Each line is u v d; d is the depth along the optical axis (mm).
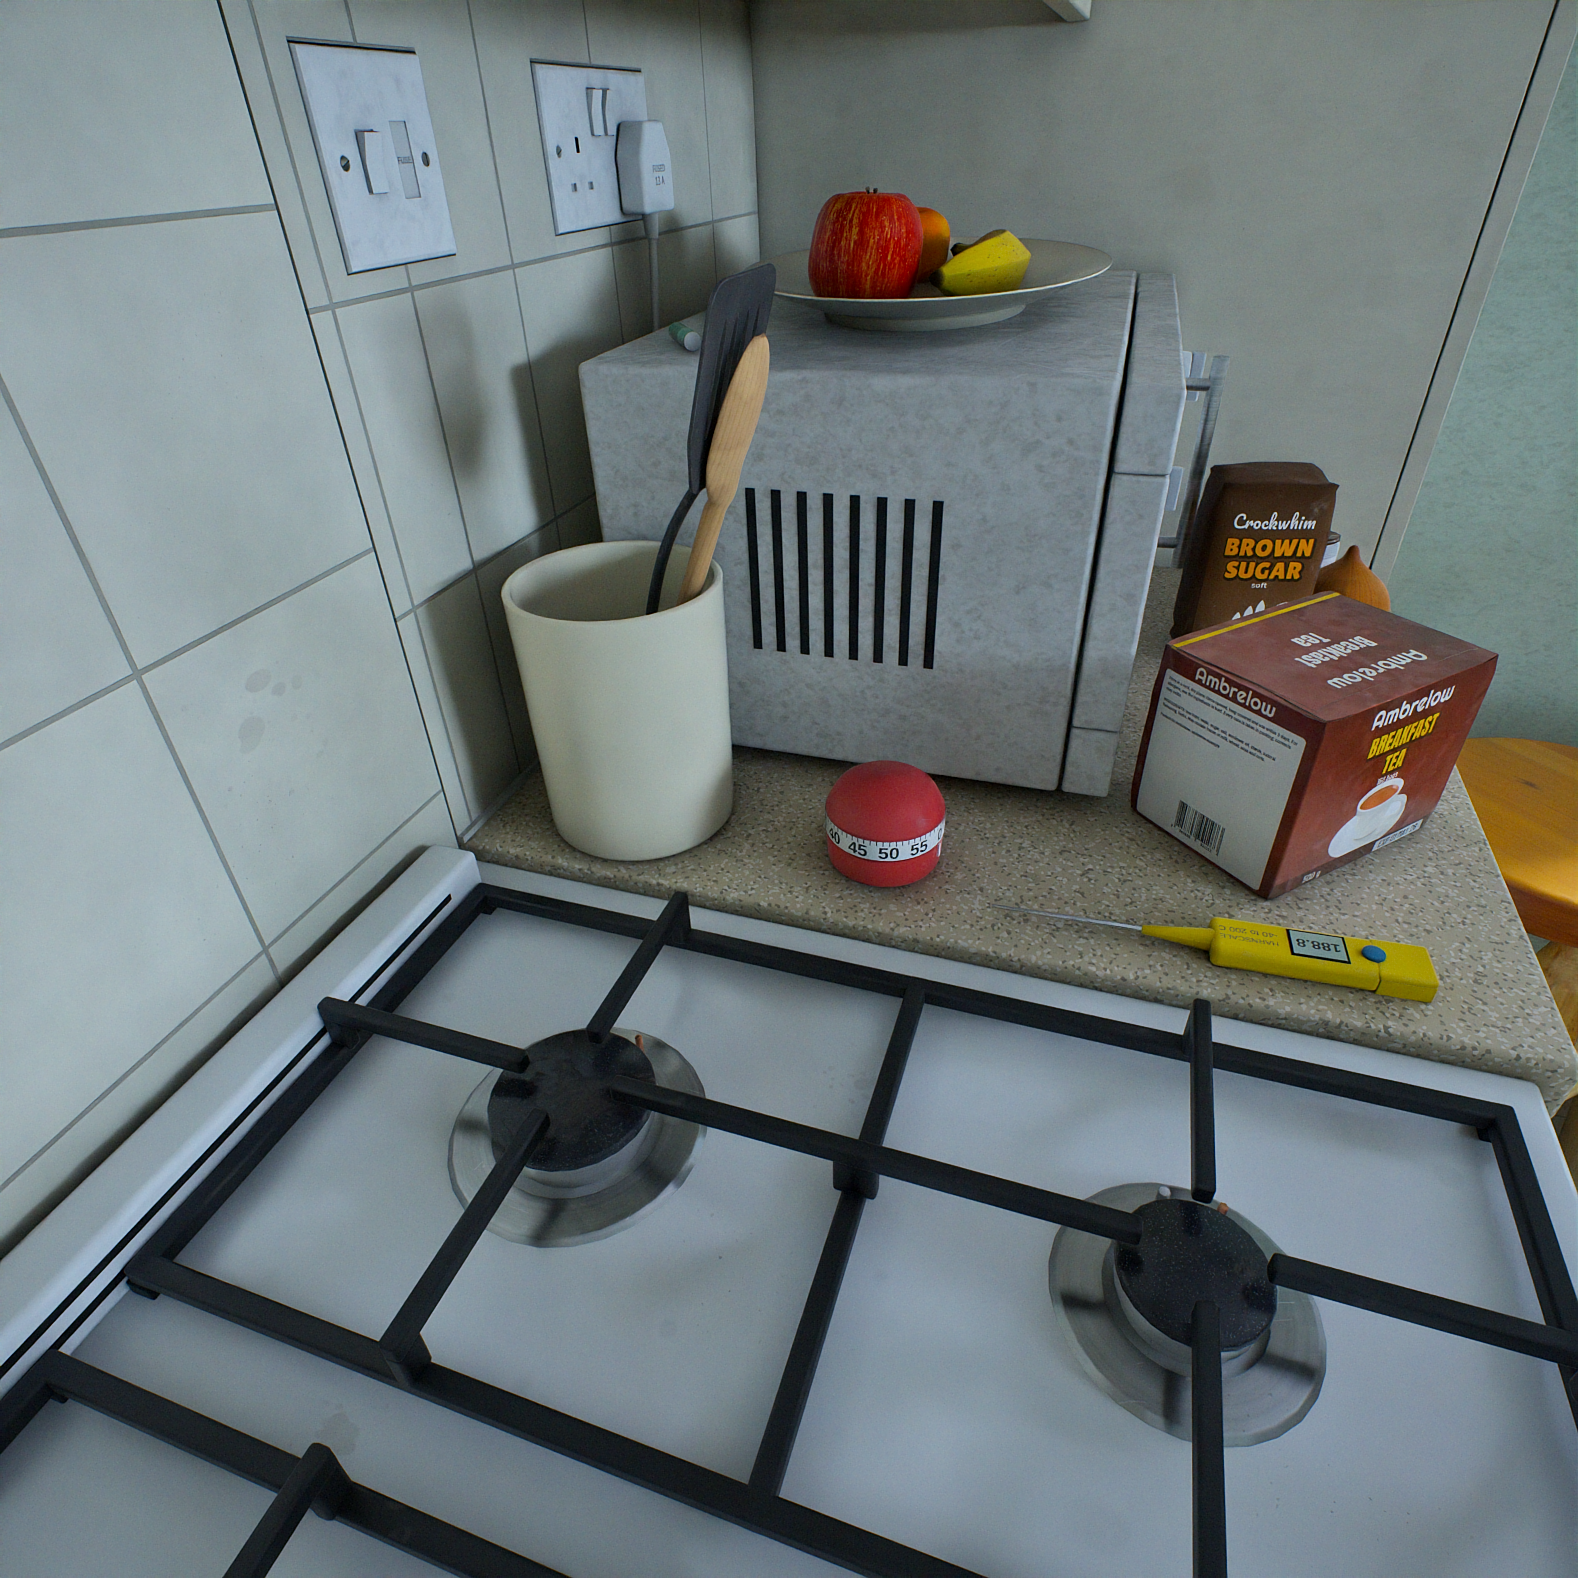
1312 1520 311
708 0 745
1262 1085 452
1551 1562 300
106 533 367
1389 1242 387
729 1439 336
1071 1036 480
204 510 404
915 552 554
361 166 450
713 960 532
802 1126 393
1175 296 707
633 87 659
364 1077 473
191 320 386
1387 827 566
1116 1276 367
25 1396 341
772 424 539
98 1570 311
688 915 523
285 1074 447
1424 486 1250
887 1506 319
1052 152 803
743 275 423
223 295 397
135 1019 412
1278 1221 396
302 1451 338
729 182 832
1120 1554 306
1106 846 588
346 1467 333
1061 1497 319
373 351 479
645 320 731
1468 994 481
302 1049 455
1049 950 516
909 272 599
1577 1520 309
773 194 889
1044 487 512
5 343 324
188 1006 437
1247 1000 483
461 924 543
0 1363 339
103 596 370
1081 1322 362
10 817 350
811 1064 471
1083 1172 417
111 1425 347
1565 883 1020
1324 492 698
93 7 333
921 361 529
